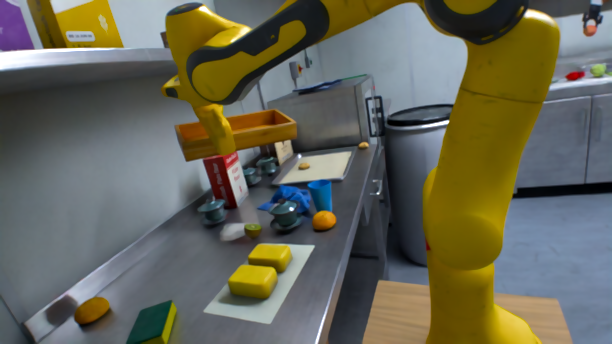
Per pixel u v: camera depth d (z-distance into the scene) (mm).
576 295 1486
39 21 600
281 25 430
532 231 2036
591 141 2099
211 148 746
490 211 408
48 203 746
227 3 1593
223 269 779
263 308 614
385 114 2294
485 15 332
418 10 2764
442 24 365
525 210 2282
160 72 1020
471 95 417
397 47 2927
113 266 839
